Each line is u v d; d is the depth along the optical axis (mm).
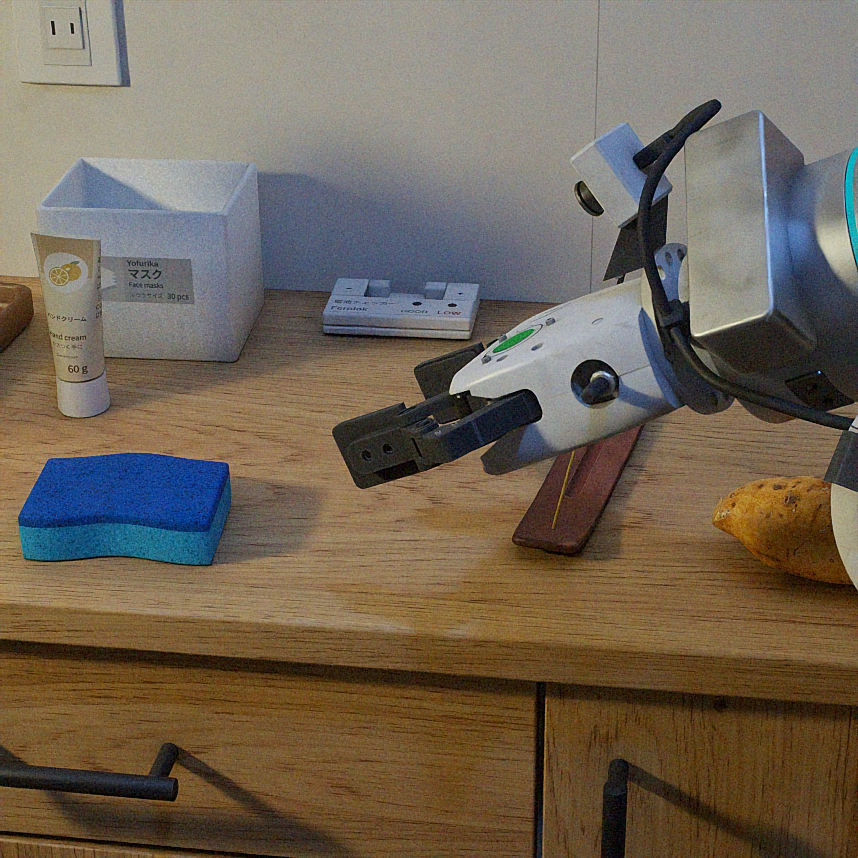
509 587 930
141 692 959
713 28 1140
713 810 939
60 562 957
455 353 893
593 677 894
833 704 881
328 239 1246
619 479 1026
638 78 1162
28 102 1233
